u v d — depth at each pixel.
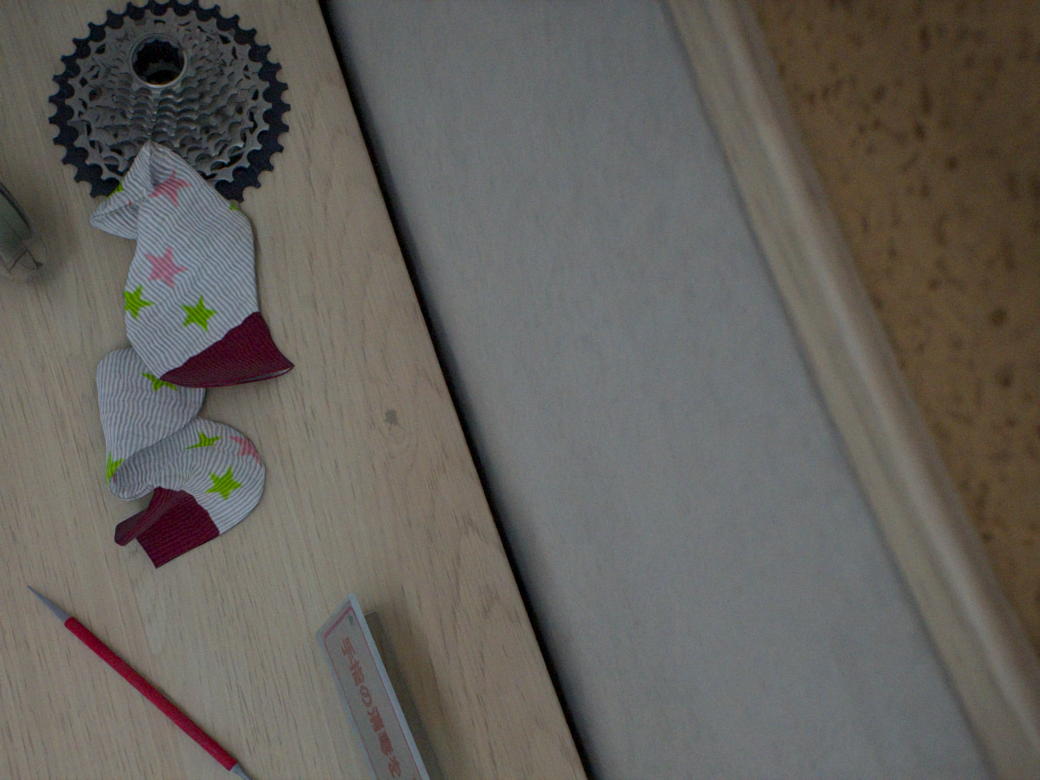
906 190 0.197
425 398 0.611
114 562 0.593
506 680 0.580
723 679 0.374
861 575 0.271
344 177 0.638
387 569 0.592
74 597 0.589
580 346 0.411
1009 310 0.182
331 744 0.573
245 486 0.590
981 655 0.205
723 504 0.332
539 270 0.432
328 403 0.611
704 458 0.335
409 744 0.498
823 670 0.304
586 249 0.379
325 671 0.581
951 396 0.201
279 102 0.644
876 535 0.259
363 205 0.634
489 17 0.410
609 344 0.382
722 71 0.231
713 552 0.349
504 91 0.416
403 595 0.589
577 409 0.435
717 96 0.235
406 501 0.599
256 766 0.571
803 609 0.304
